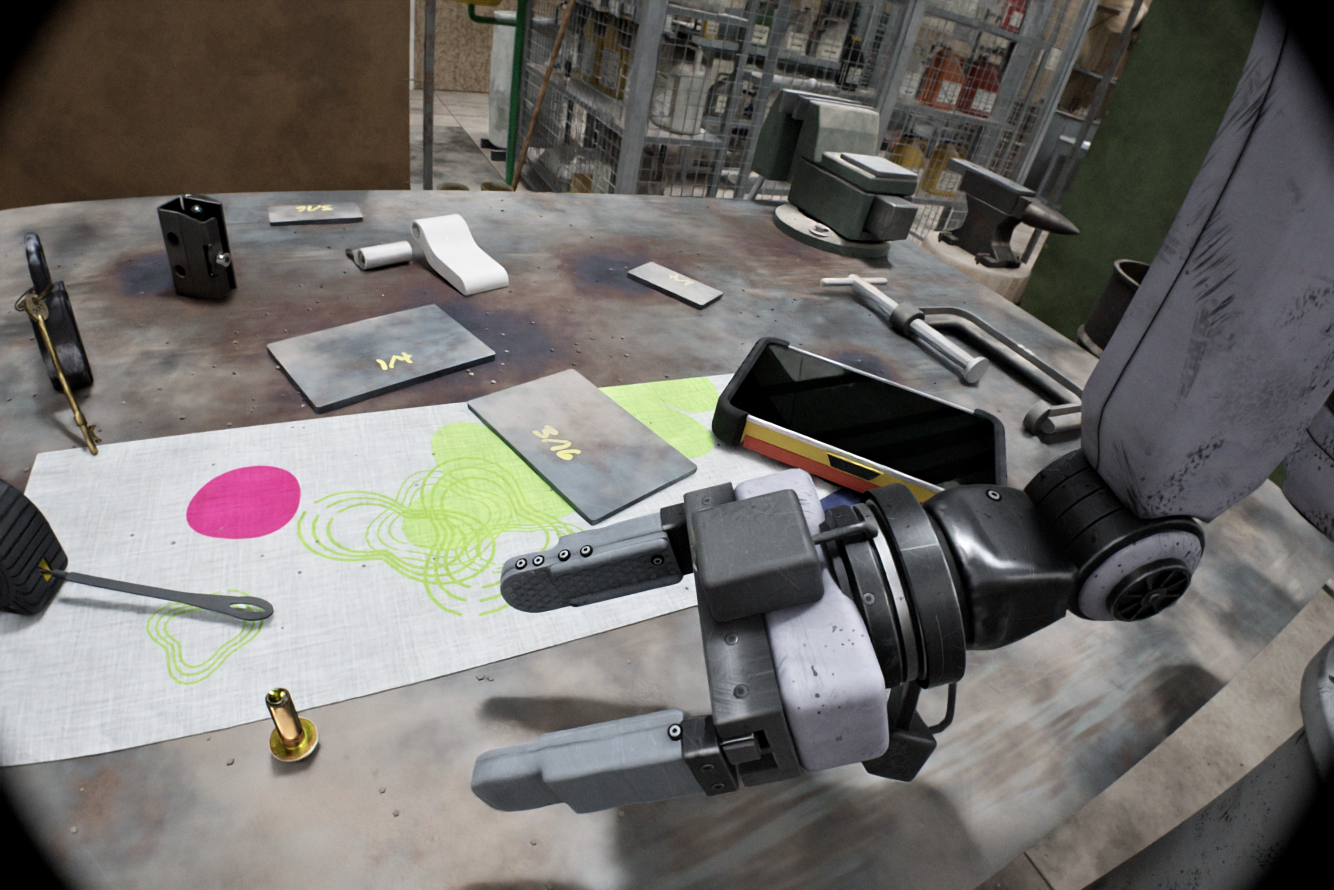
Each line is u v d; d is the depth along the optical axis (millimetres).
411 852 248
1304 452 294
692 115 2560
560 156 3296
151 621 300
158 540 339
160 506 357
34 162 1331
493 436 465
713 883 260
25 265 538
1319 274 135
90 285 529
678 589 384
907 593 196
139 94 1367
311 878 232
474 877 245
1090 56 5724
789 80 2668
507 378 528
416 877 241
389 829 253
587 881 252
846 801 299
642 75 2234
